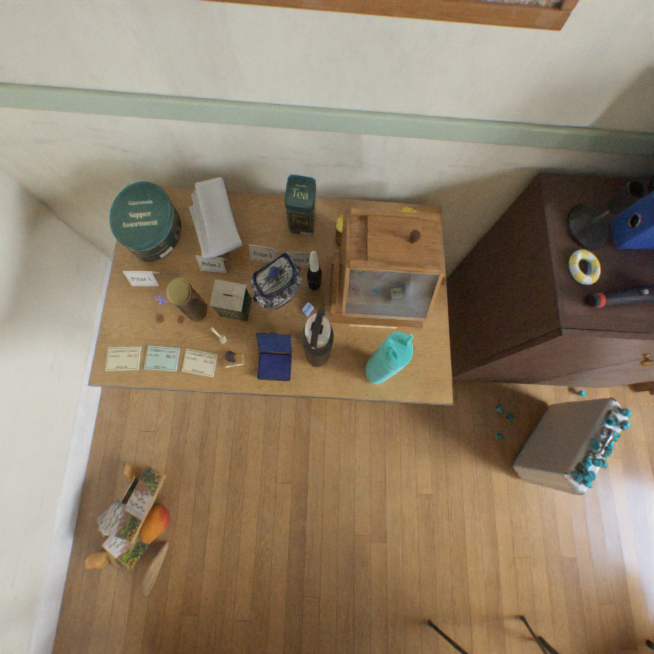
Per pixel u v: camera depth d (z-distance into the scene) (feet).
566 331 2.738
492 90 2.469
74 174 3.536
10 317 3.685
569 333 2.735
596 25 2.054
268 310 3.218
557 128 2.702
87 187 3.726
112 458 4.978
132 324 3.131
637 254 2.929
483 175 3.275
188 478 4.956
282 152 3.120
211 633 4.515
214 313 3.188
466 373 4.585
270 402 5.265
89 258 4.902
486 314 3.977
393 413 5.303
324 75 2.422
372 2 1.929
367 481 5.049
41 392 4.135
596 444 4.027
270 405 5.254
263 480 4.993
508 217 3.578
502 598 4.757
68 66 2.448
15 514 3.834
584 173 3.190
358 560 4.794
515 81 2.399
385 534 4.889
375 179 3.397
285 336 2.899
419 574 4.785
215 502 4.895
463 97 2.531
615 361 3.503
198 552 4.735
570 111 2.597
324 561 4.774
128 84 2.558
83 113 2.821
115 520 4.387
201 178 3.503
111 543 4.346
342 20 2.092
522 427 5.335
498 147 2.951
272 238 3.399
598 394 5.514
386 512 4.959
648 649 4.683
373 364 2.678
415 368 3.143
